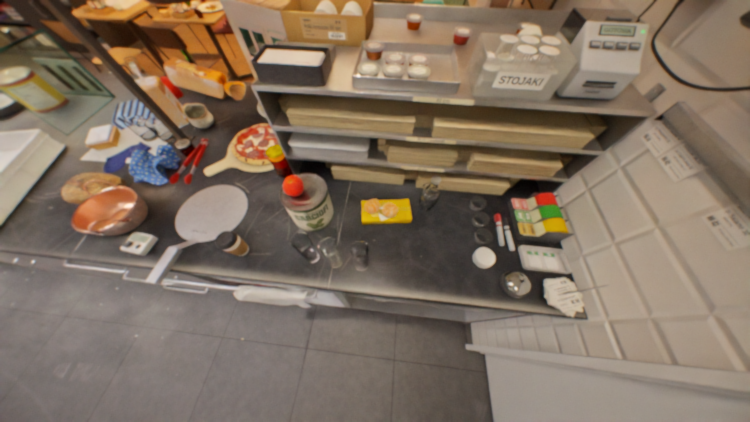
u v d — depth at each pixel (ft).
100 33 9.635
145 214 2.560
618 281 1.836
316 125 2.178
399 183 2.843
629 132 1.828
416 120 2.133
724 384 1.213
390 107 2.127
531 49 1.550
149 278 2.068
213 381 4.234
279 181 2.894
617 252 1.866
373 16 2.365
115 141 3.191
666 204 1.574
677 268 1.482
